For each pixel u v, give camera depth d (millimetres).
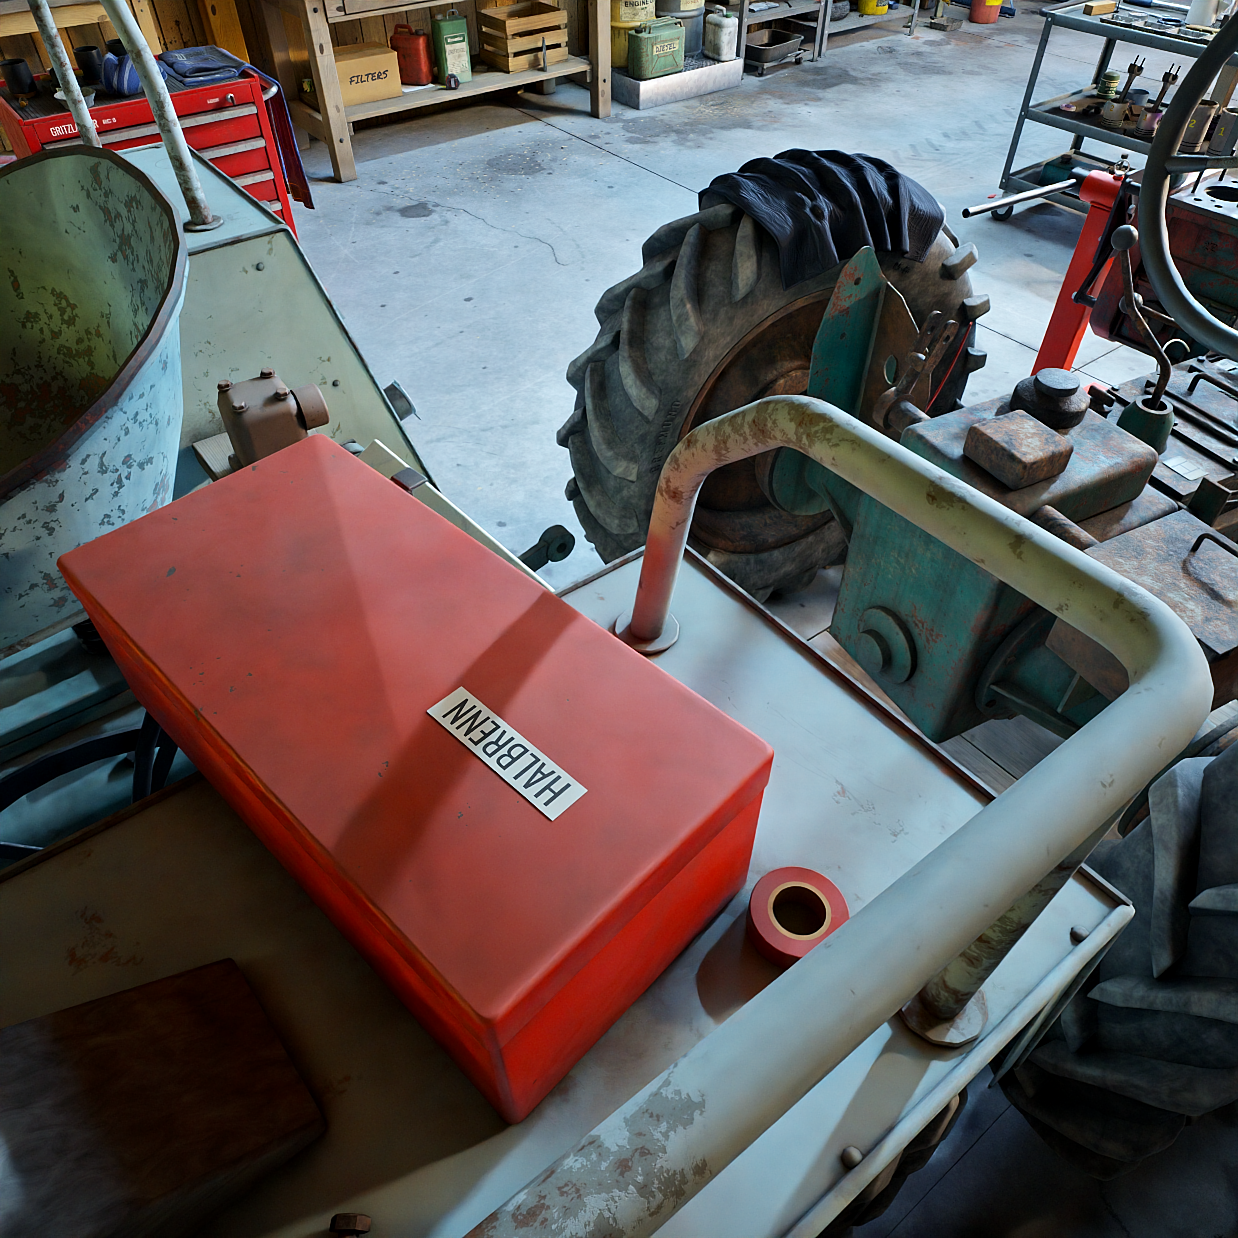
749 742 489
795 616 2477
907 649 1647
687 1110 236
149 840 608
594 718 501
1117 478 1446
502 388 3295
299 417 1241
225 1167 439
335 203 4498
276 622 553
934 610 1568
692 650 727
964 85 5807
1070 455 1393
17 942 559
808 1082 249
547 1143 481
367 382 1535
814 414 468
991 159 4888
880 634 1681
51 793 934
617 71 5532
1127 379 3323
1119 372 3357
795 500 2080
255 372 1406
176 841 608
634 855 442
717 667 715
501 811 459
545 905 424
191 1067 473
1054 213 4381
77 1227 394
